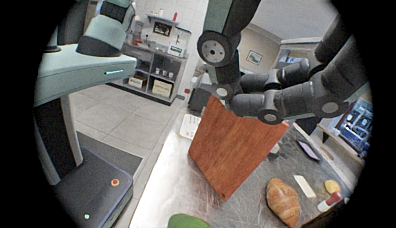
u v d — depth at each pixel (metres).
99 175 0.715
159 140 1.578
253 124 0.199
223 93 0.118
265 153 0.184
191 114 0.535
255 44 4.527
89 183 0.642
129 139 1.408
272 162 0.430
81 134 1.173
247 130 0.207
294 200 0.239
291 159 0.491
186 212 0.207
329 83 0.057
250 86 0.121
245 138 0.210
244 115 0.110
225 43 0.076
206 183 0.276
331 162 0.608
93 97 1.797
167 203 0.210
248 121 0.205
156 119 1.934
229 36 0.073
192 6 2.074
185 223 0.138
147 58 1.994
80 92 1.764
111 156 1.132
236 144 0.224
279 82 0.103
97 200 0.586
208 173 0.282
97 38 0.357
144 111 2.000
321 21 1.935
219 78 0.104
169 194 0.226
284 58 4.306
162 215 0.189
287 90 0.084
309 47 0.525
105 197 0.623
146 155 1.313
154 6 2.082
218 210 0.228
